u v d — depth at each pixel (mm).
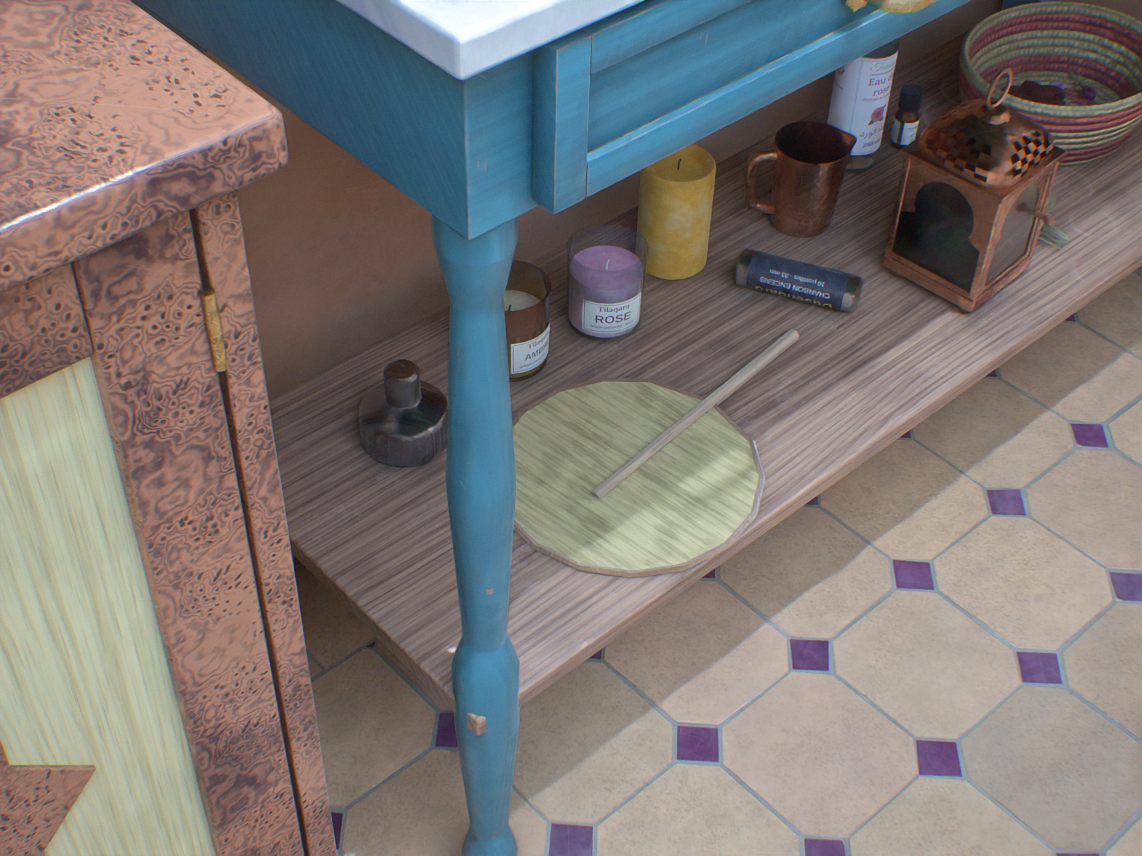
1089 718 1411
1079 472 1637
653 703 1413
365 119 824
